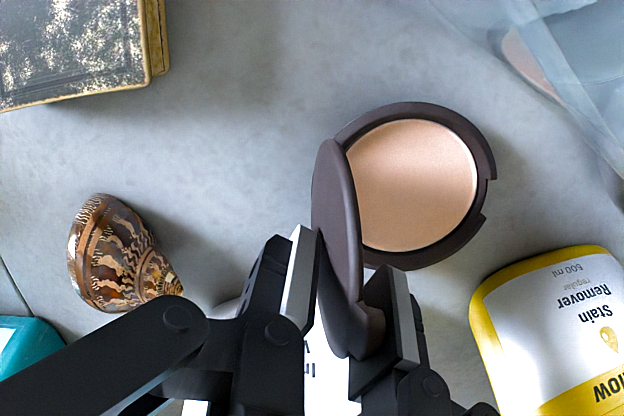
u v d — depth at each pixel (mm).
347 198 92
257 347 69
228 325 76
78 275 144
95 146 152
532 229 174
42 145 150
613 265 158
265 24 128
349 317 93
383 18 126
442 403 77
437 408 75
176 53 133
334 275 100
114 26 106
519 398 131
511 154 153
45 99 117
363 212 161
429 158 147
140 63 113
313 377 143
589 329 131
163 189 163
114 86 117
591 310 139
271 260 98
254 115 146
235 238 177
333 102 144
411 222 163
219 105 144
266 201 166
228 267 186
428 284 192
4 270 193
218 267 186
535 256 179
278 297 89
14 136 147
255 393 61
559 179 159
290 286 87
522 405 128
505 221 171
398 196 157
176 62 134
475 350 223
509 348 150
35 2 97
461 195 156
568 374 120
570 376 119
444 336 214
